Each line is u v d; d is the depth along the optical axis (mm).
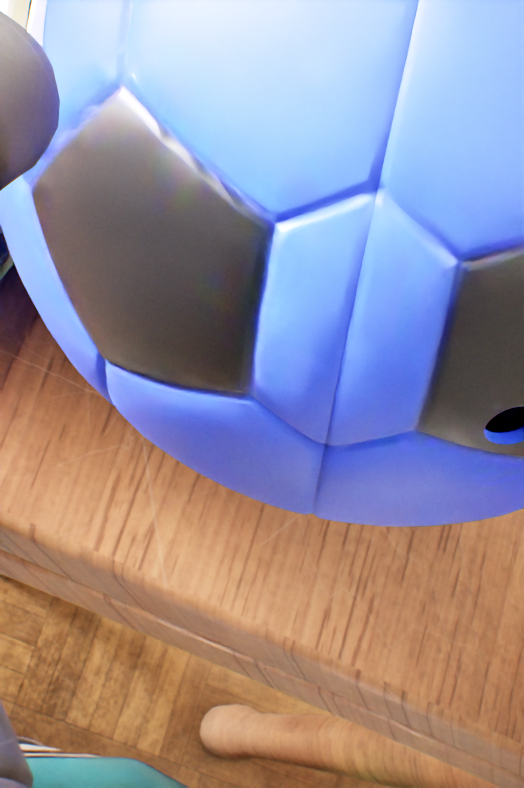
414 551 331
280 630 306
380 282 181
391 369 189
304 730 1022
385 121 174
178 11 181
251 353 194
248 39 177
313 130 176
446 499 215
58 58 195
